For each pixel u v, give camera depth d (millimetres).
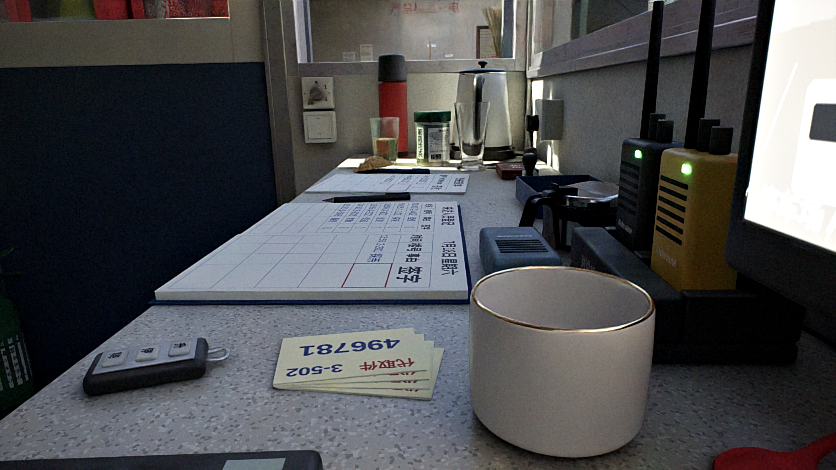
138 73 1499
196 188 1582
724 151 309
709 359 322
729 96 484
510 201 821
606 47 798
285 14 1446
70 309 1695
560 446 232
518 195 819
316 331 381
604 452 235
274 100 1500
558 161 1155
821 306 182
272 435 265
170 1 3020
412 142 1524
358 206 766
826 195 177
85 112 1531
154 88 1509
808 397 288
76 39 1479
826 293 180
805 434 258
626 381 228
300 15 3079
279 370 320
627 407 233
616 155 786
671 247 343
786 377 308
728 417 272
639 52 663
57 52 1490
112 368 307
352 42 9030
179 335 379
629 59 697
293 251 543
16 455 254
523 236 492
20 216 1618
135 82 1506
